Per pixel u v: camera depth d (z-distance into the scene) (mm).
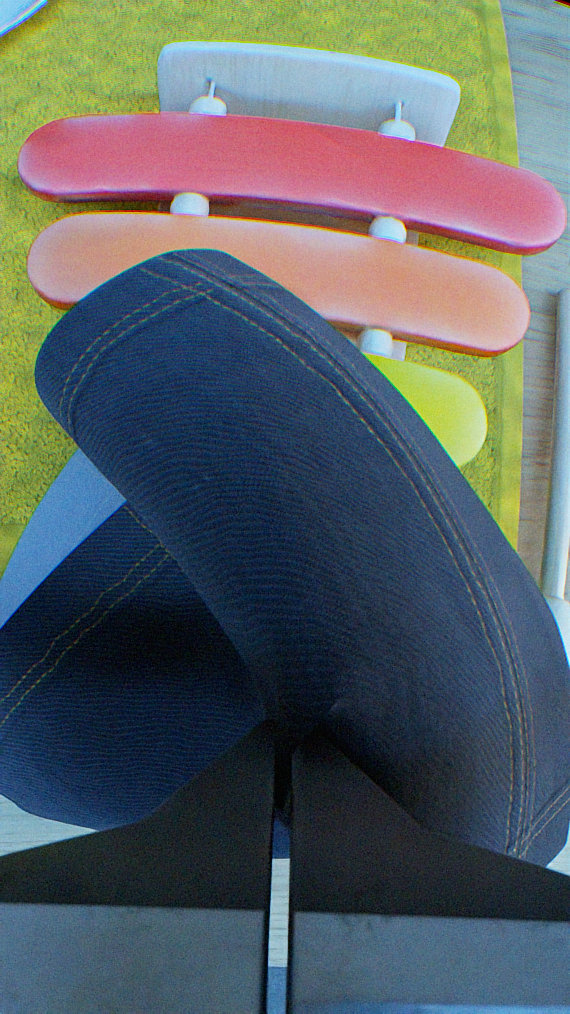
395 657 110
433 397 178
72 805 231
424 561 120
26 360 217
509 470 233
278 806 125
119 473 129
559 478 221
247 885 79
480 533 143
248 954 70
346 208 149
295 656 107
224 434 114
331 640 107
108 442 127
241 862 83
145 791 219
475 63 141
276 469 112
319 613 107
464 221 148
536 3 113
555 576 236
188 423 116
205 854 84
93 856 84
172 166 141
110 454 128
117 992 68
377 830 89
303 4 129
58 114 162
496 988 67
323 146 136
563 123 155
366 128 142
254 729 120
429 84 115
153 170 142
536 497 240
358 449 119
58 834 306
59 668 210
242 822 91
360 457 118
